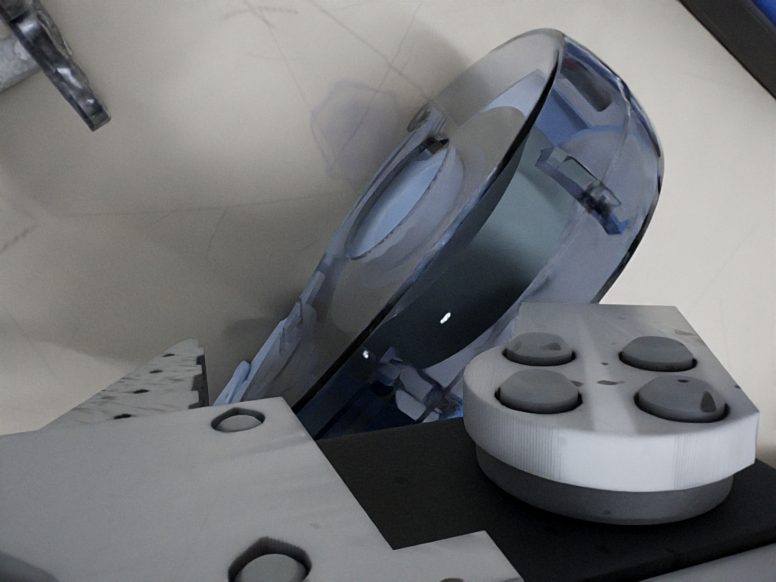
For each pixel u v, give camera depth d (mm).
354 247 128
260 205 135
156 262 129
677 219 174
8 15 86
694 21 169
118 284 127
